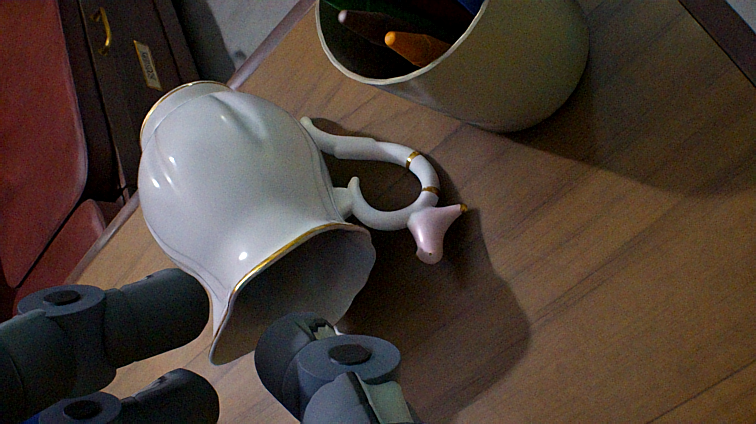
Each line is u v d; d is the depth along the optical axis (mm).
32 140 1195
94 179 1063
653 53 214
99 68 1210
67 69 1152
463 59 180
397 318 267
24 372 97
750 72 193
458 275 252
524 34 189
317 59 315
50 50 1205
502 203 244
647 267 207
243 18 1571
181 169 242
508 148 245
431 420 250
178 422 126
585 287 220
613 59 223
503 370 235
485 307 243
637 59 217
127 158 1116
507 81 200
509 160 244
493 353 238
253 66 344
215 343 232
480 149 252
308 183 248
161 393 127
